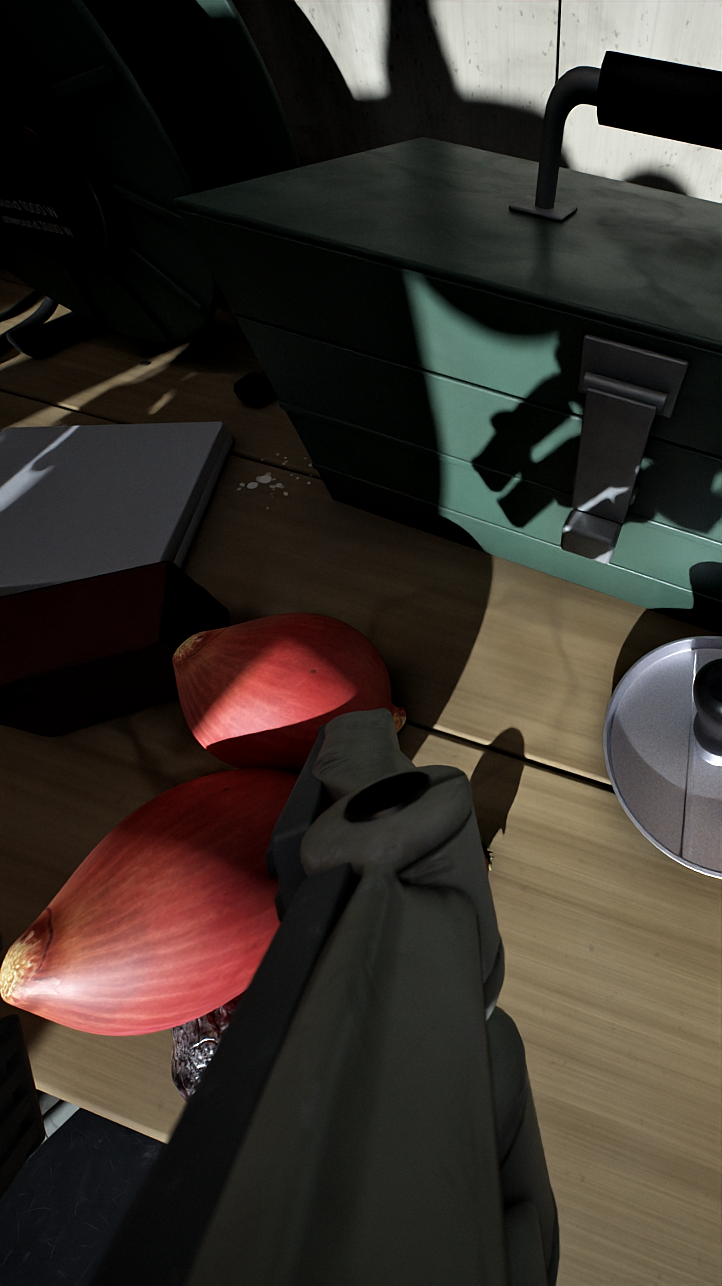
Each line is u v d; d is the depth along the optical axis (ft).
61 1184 1.545
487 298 0.497
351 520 0.956
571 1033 0.516
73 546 0.777
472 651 0.798
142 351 1.254
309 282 0.560
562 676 0.787
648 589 0.839
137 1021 0.352
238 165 1.068
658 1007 0.537
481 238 0.562
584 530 0.649
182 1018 0.375
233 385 1.203
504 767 0.685
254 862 0.407
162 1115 0.450
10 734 0.642
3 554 0.753
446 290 0.506
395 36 1.056
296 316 0.610
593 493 0.632
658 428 0.554
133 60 0.809
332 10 1.050
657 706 0.738
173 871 0.375
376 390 0.670
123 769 0.630
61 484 0.859
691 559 0.728
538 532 0.815
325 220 0.543
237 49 0.898
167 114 0.868
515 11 0.974
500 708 0.740
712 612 0.826
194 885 0.375
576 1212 0.440
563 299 0.474
